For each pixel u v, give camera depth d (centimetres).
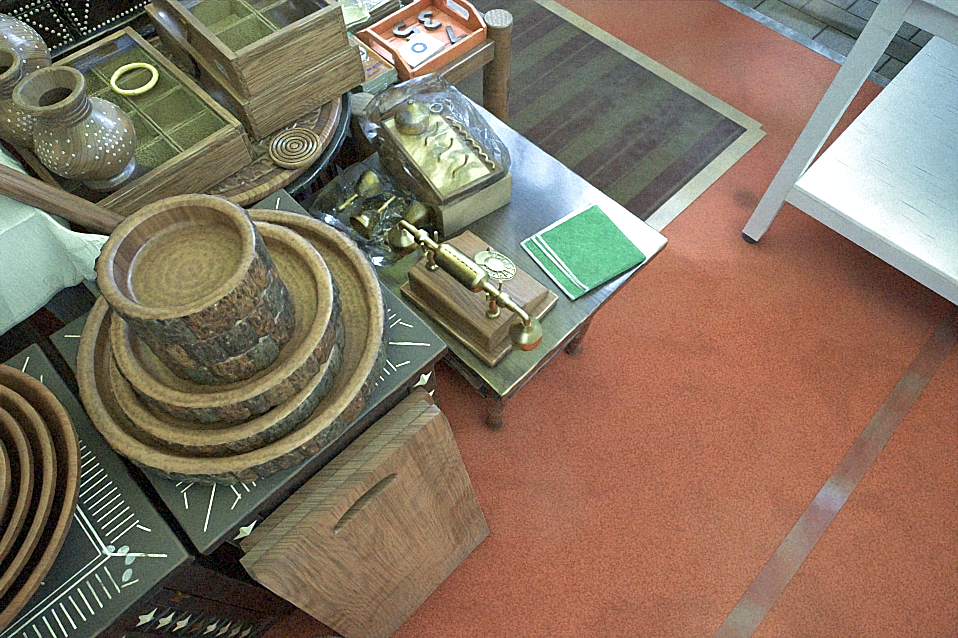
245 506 67.5
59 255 76.4
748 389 136.3
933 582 116.7
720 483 125.9
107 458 70.1
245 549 73.0
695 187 165.3
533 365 92.8
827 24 200.3
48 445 61.3
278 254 76.1
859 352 141.0
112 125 80.8
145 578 63.9
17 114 82.1
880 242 129.6
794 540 120.3
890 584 116.5
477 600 114.8
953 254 126.0
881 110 147.0
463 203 100.2
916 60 156.1
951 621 113.4
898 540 120.5
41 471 62.1
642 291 149.0
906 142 141.8
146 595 63.6
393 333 78.3
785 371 138.5
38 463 63.4
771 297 148.3
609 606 114.4
